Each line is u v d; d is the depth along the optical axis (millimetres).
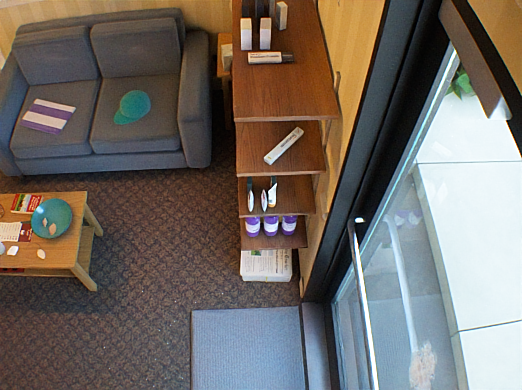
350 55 1178
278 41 1482
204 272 2529
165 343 2298
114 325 2341
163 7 2657
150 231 2663
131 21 2514
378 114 1120
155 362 2239
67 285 2456
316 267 1989
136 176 2877
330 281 2128
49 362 2200
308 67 1413
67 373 2175
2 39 2696
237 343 2305
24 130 2538
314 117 1305
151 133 2523
